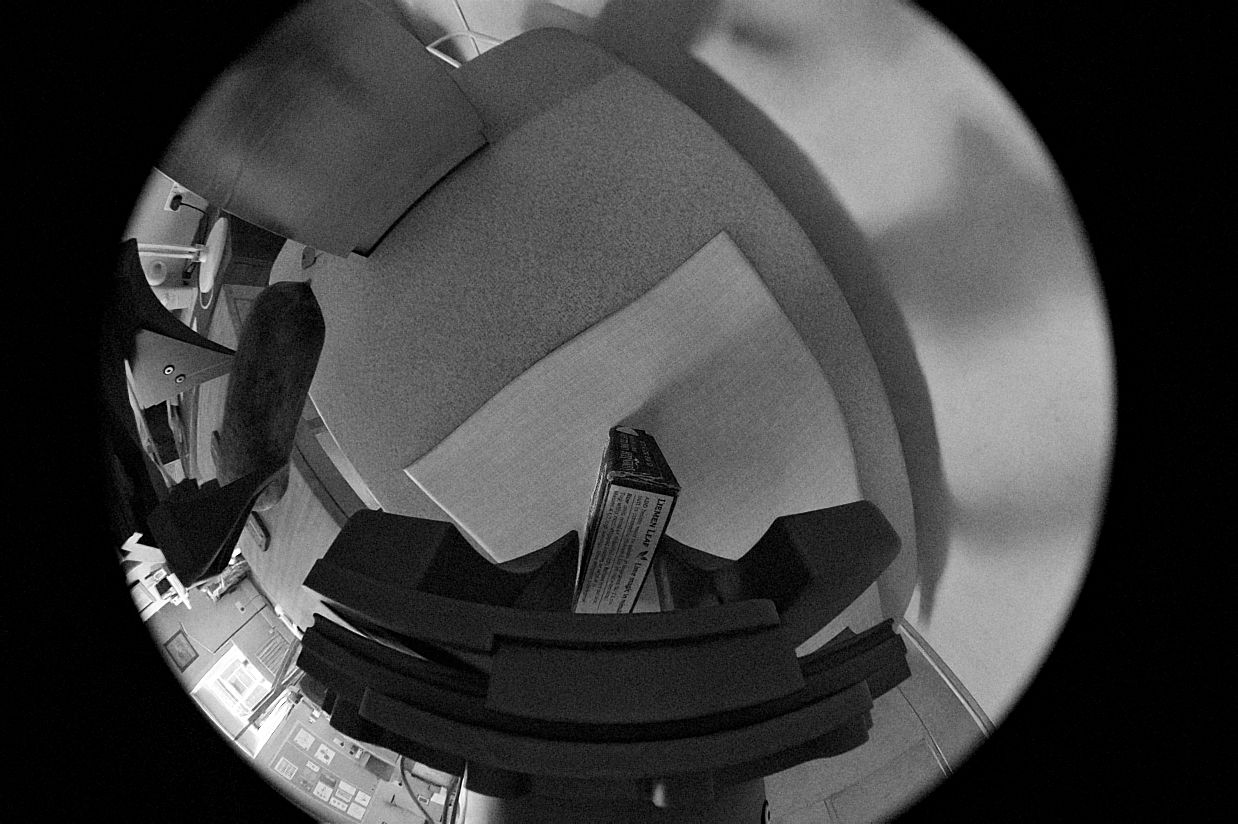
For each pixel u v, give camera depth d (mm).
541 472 182
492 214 157
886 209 122
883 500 185
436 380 174
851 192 139
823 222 189
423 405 177
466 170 151
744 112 158
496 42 137
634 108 141
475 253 161
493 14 176
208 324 283
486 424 177
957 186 57
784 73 96
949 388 148
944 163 55
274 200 58
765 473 180
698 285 161
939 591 225
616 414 175
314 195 76
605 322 166
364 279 163
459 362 172
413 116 81
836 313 162
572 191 154
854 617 189
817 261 157
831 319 163
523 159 150
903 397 217
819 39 51
